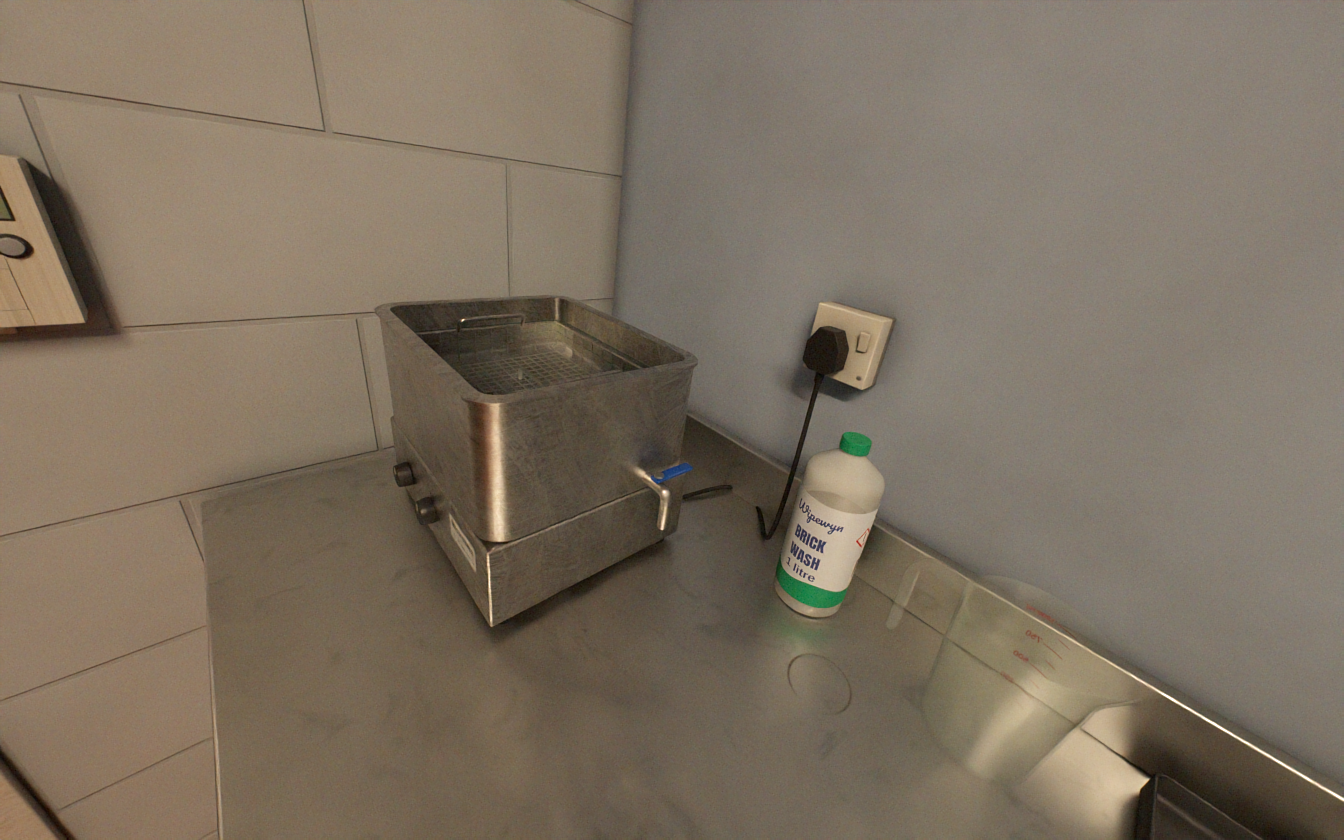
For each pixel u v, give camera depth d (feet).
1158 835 1.305
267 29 1.648
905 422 1.863
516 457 1.369
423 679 1.439
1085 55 1.294
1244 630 1.294
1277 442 1.185
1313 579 1.187
